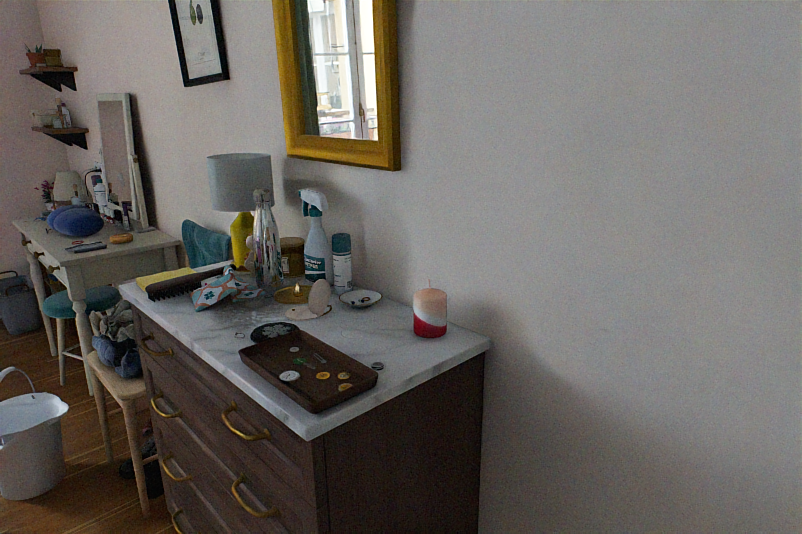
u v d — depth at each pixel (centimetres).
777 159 68.3
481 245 107.4
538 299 100.1
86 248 210.6
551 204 93.7
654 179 80.0
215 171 142.1
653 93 77.4
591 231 89.2
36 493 187.4
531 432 108.5
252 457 103.7
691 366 82.0
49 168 342.0
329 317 120.4
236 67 163.3
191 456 134.0
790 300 70.6
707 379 80.6
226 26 162.3
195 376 120.6
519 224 99.6
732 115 70.8
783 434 74.7
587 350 94.8
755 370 75.5
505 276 104.6
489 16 94.6
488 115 99.3
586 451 99.6
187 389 124.4
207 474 127.4
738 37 68.5
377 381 93.2
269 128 157.0
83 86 286.4
